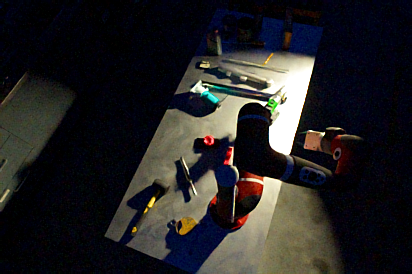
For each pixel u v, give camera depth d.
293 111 1.732
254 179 1.180
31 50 2.120
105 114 2.884
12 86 1.980
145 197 1.580
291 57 1.914
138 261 2.238
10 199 2.254
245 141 0.838
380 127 2.545
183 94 1.862
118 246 2.303
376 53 2.905
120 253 2.277
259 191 1.176
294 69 1.868
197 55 1.998
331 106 2.684
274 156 0.850
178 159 1.663
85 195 2.522
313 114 2.665
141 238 1.485
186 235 1.471
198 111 1.794
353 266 2.084
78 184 2.574
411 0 3.179
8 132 2.065
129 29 3.081
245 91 1.790
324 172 0.924
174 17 3.411
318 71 2.874
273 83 1.835
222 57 1.969
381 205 2.253
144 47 3.240
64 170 2.649
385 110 2.614
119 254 2.275
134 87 3.001
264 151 0.830
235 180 0.952
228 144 1.675
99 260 2.269
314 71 2.878
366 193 2.304
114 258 2.265
